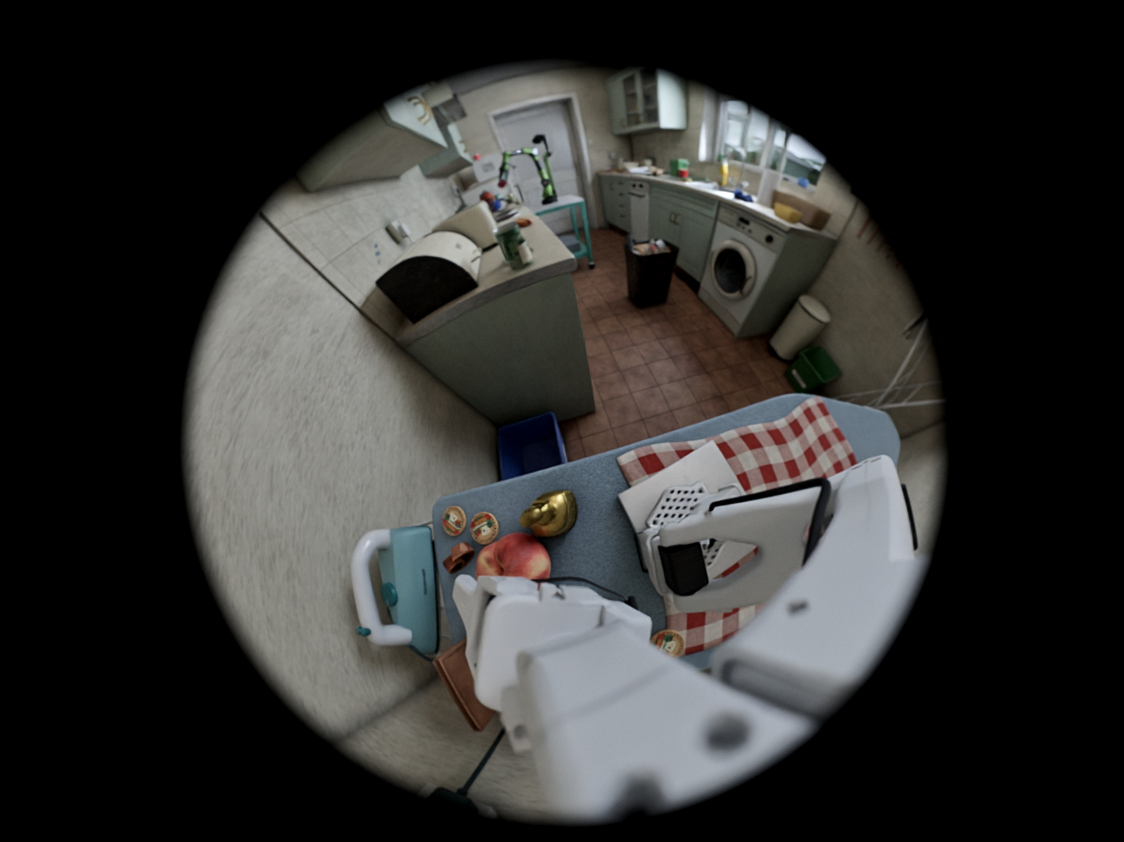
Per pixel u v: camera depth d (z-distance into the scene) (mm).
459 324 528
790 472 208
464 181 1369
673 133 657
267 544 110
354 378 344
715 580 99
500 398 927
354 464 315
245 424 108
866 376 518
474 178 1372
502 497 297
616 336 1439
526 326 607
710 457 236
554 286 496
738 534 86
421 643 212
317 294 224
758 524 80
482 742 114
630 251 1093
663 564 122
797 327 808
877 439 156
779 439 227
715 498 172
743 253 753
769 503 79
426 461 548
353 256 297
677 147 773
